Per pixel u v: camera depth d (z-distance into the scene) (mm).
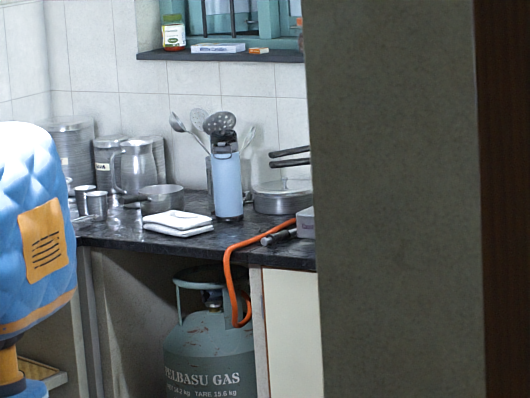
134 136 4931
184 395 4345
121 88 4919
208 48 4731
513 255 1629
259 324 4082
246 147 4699
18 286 3277
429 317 1914
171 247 4152
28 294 3307
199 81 4743
